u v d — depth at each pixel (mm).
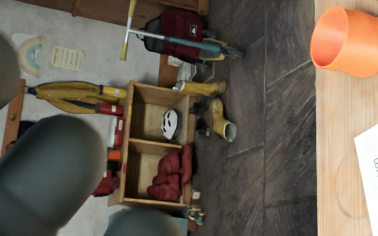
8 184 81
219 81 2841
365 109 563
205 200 2892
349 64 539
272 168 2219
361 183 551
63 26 3435
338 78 619
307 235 1894
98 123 3366
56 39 3395
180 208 3204
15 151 85
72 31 3451
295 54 2177
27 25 3344
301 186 1982
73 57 3407
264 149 2320
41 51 3334
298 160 2031
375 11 573
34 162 83
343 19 577
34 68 3290
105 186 3035
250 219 2341
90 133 88
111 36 3550
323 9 675
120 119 3083
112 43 3541
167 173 3096
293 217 2002
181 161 3105
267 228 2181
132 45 3595
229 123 2686
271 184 2207
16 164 83
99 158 88
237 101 2677
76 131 87
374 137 541
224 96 2858
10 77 77
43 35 3365
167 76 3618
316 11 691
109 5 3292
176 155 3050
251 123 2483
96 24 3529
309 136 1980
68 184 84
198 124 3016
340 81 615
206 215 2846
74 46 3431
